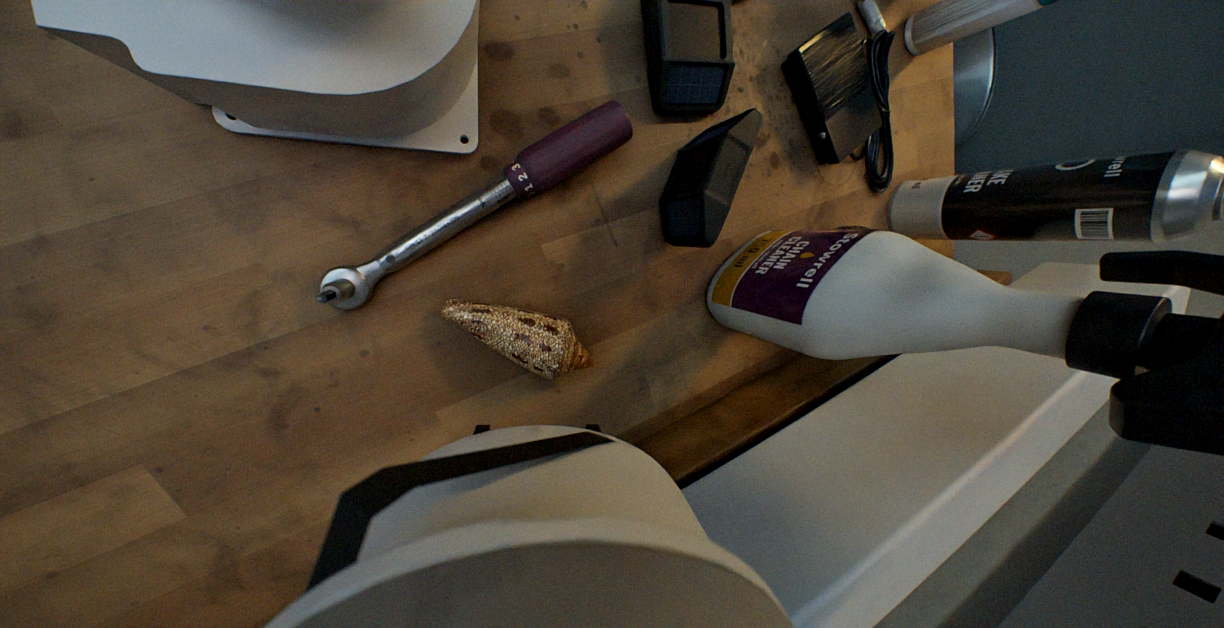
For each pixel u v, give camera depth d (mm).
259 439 215
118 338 181
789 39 294
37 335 168
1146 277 141
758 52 286
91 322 175
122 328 181
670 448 298
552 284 264
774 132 307
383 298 225
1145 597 135
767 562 161
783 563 158
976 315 162
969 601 165
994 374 223
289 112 158
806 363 354
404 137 207
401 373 238
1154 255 137
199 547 213
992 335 159
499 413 269
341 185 205
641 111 261
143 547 202
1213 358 102
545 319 243
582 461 73
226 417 206
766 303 246
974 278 169
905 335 184
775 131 307
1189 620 125
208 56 122
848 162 346
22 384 170
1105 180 239
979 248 536
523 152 218
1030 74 908
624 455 81
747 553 167
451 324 244
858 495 177
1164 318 118
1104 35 778
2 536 177
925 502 163
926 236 363
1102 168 243
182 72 120
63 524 186
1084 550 155
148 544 203
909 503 165
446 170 224
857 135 314
